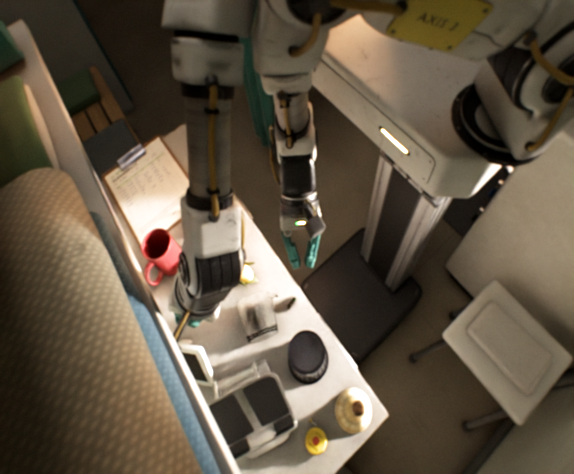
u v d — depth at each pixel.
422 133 0.432
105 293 0.277
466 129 0.427
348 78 0.495
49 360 0.241
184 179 1.023
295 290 0.851
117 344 0.253
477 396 1.489
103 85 1.911
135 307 0.342
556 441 1.026
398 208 1.053
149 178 1.037
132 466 0.213
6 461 0.216
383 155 0.967
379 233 1.259
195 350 0.661
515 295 1.327
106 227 0.407
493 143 0.414
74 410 0.226
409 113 0.446
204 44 0.278
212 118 0.306
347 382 0.751
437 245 1.803
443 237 1.818
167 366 0.321
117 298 0.284
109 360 0.244
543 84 0.315
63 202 0.319
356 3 0.233
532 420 1.260
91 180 0.485
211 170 0.325
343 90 0.520
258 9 0.313
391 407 1.506
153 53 2.707
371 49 0.505
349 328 1.423
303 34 0.285
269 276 0.873
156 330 0.351
